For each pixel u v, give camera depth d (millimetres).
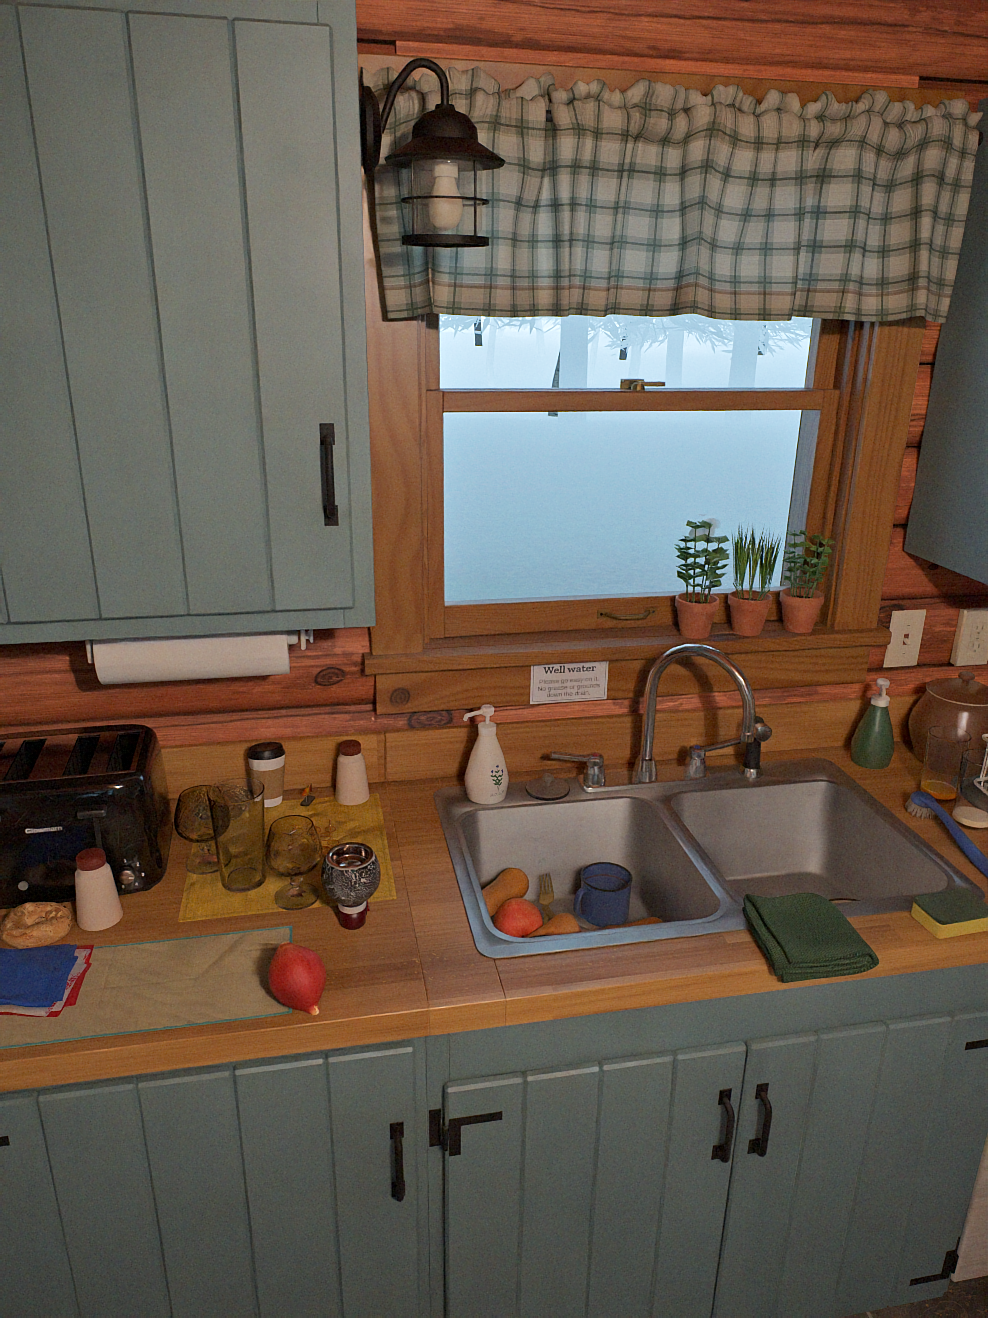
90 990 1236
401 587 1664
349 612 1360
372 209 1448
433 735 1773
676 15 1461
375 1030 1210
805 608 1817
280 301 1183
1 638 1278
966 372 1653
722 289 1518
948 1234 1628
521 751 1821
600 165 1425
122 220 1119
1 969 1251
